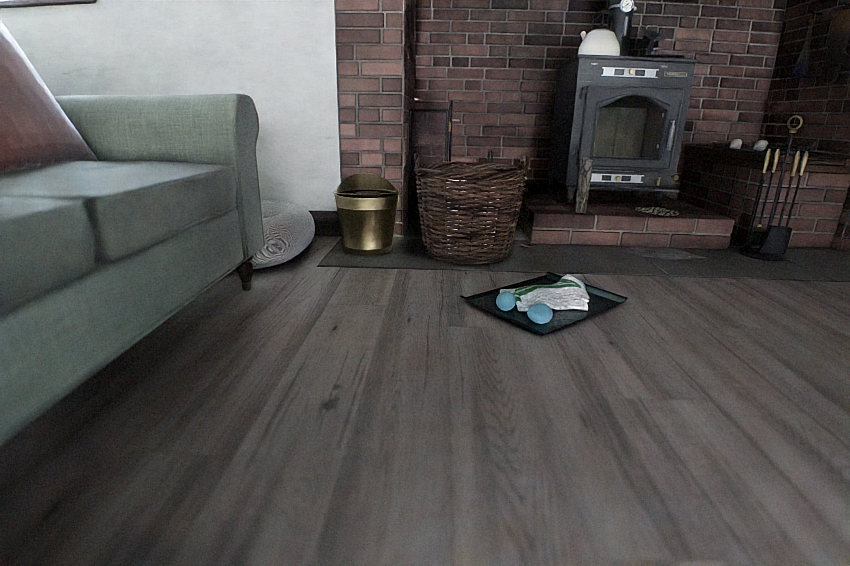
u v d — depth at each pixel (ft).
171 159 4.223
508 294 4.527
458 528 2.133
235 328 4.137
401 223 7.388
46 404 2.174
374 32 6.424
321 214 7.346
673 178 7.383
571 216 7.029
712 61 8.776
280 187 7.239
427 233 6.241
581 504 2.276
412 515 2.202
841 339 4.099
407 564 1.949
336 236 7.449
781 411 3.030
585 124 7.250
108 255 2.616
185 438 2.692
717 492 2.345
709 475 2.464
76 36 6.553
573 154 7.462
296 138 6.970
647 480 2.433
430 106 9.292
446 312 4.575
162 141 4.168
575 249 6.884
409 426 2.858
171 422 2.831
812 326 4.372
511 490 2.364
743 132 9.208
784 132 8.471
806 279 5.738
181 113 4.095
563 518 2.193
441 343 3.937
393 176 7.115
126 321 2.760
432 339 4.006
